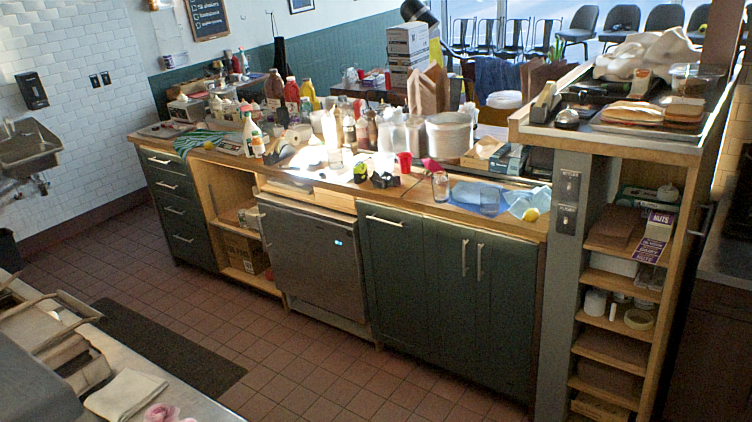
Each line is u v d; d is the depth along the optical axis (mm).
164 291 3767
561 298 2062
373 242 2616
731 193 2421
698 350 2127
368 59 7493
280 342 3174
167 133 3474
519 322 2284
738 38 2083
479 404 2635
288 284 3165
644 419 2135
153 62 4920
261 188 2983
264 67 5999
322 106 3385
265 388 2855
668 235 1884
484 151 2560
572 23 7068
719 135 2062
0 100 4006
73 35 4317
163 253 4248
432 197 2311
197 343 3233
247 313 3453
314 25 6493
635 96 1985
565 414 2380
